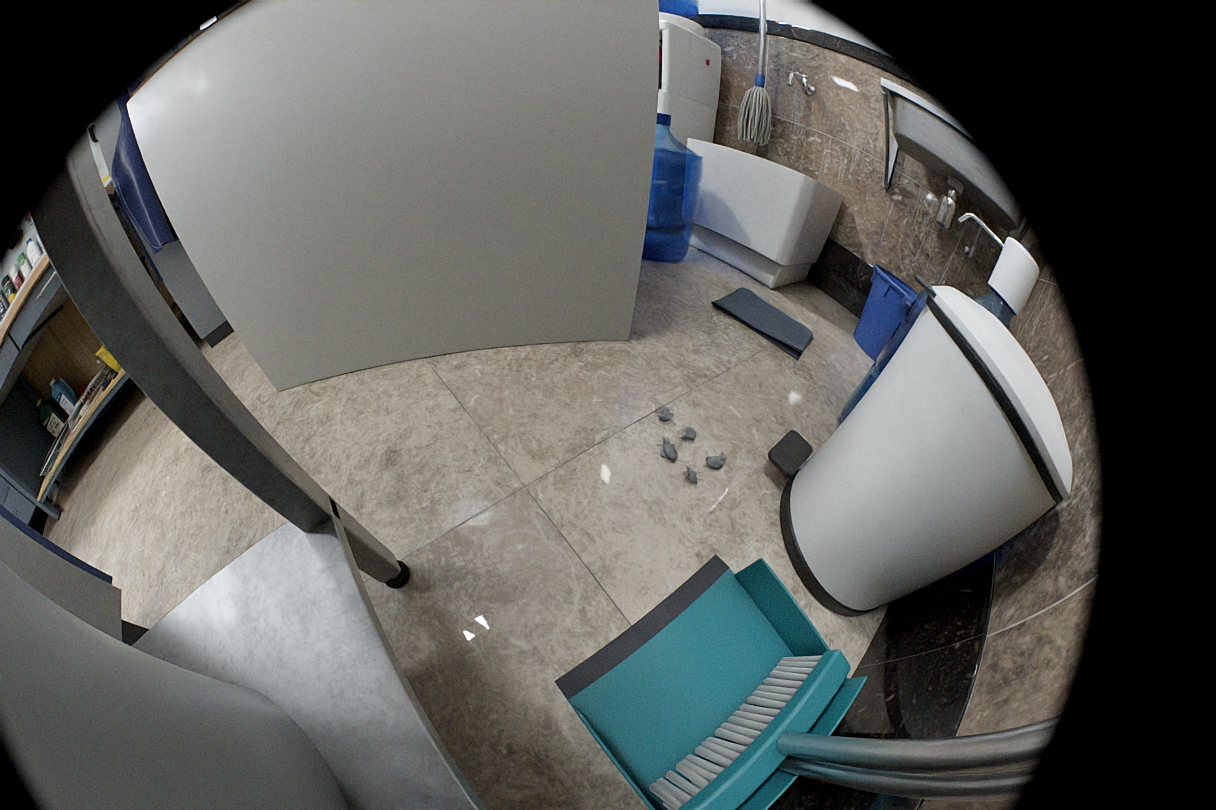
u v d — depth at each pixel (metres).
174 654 0.181
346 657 0.187
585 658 0.337
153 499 0.504
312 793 0.119
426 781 0.149
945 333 0.101
